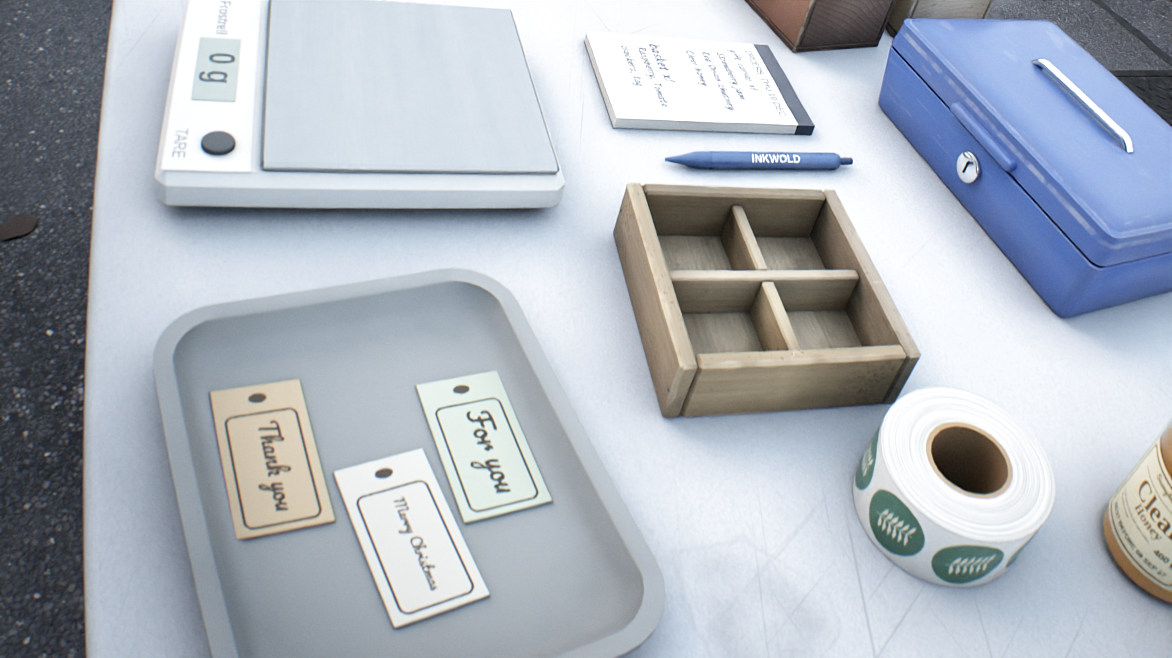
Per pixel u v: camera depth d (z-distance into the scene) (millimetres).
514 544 393
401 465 406
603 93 701
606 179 626
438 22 654
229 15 597
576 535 404
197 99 523
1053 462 524
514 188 556
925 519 425
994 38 777
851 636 403
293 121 527
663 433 472
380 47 610
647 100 698
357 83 573
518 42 662
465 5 749
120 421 380
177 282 452
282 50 576
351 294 460
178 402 378
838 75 826
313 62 576
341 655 329
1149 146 698
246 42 580
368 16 634
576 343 505
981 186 693
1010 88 712
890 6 869
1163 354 631
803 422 503
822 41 846
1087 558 471
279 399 413
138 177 500
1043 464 469
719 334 531
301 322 446
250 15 604
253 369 423
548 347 497
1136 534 458
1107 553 477
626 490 437
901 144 763
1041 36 808
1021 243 660
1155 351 631
